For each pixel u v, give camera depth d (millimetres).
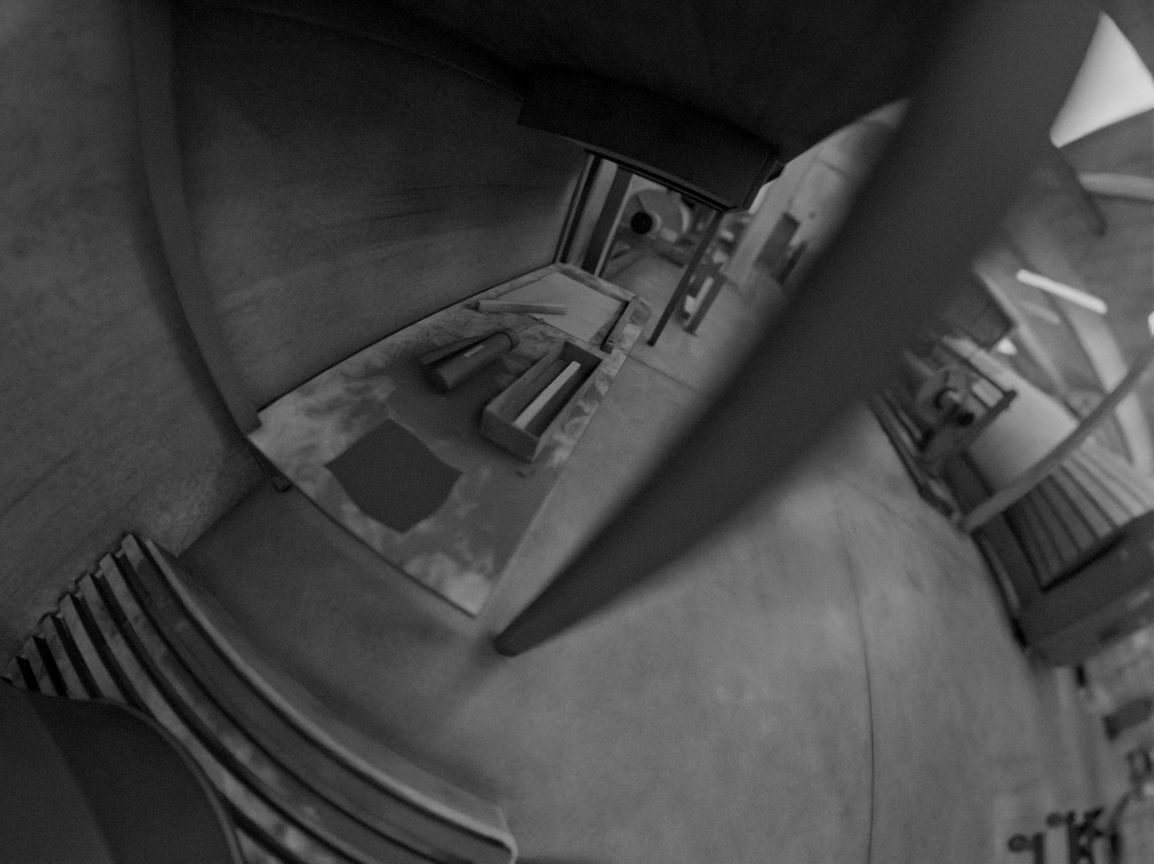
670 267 3452
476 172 706
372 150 426
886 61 100
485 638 516
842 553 977
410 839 234
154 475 298
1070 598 615
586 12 210
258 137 249
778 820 337
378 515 428
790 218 8065
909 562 1075
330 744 238
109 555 209
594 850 286
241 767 205
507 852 200
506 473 564
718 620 674
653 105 438
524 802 329
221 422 406
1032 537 1054
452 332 816
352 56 275
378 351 673
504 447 603
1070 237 1423
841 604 801
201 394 351
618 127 482
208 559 392
